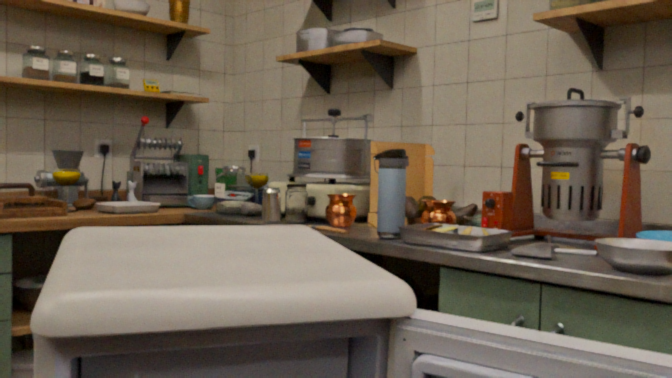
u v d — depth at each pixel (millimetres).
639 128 1829
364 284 937
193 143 3168
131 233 1240
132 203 2501
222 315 844
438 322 942
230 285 882
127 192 2854
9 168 2570
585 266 1363
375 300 922
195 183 2770
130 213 2344
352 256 1120
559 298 1357
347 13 2690
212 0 3203
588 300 1311
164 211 2490
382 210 1758
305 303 886
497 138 2169
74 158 2570
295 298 886
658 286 1188
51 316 779
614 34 1878
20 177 2601
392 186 1744
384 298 928
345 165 2233
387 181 1747
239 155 3277
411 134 2444
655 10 1676
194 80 3154
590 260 1455
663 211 1785
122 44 2880
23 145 2603
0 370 2032
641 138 1826
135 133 2947
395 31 2497
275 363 1051
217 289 866
